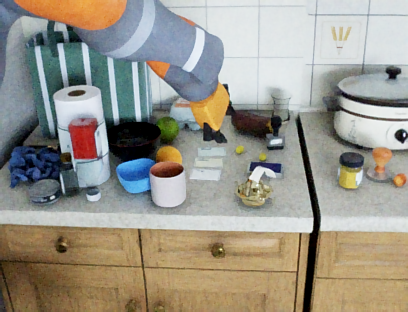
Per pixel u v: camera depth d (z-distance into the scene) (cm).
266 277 126.1
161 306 130.3
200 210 116.2
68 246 128.1
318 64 156.8
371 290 122.9
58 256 128.9
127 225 117.4
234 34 154.5
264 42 154.8
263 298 130.2
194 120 150.2
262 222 113.7
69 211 117.5
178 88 107.8
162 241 124.6
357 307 126.5
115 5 75.2
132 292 132.3
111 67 140.5
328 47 153.6
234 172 130.7
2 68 68.3
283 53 155.8
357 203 116.4
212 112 117.8
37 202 119.9
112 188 125.8
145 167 130.0
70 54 139.1
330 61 155.6
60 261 129.6
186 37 92.9
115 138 140.5
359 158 119.5
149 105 155.1
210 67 99.5
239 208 116.4
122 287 131.8
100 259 128.1
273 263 123.9
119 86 142.8
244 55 157.2
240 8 150.7
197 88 108.1
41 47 138.7
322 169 130.6
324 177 127.0
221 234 121.2
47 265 130.7
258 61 157.7
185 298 132.3
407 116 130.5
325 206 115.8
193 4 151.3
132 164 128.7
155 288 130.9
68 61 140.0
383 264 119.2
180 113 150.9
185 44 93.0
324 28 151.1
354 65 155.5
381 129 133.1
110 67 140.5
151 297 132.5
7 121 146.6
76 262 129.3
